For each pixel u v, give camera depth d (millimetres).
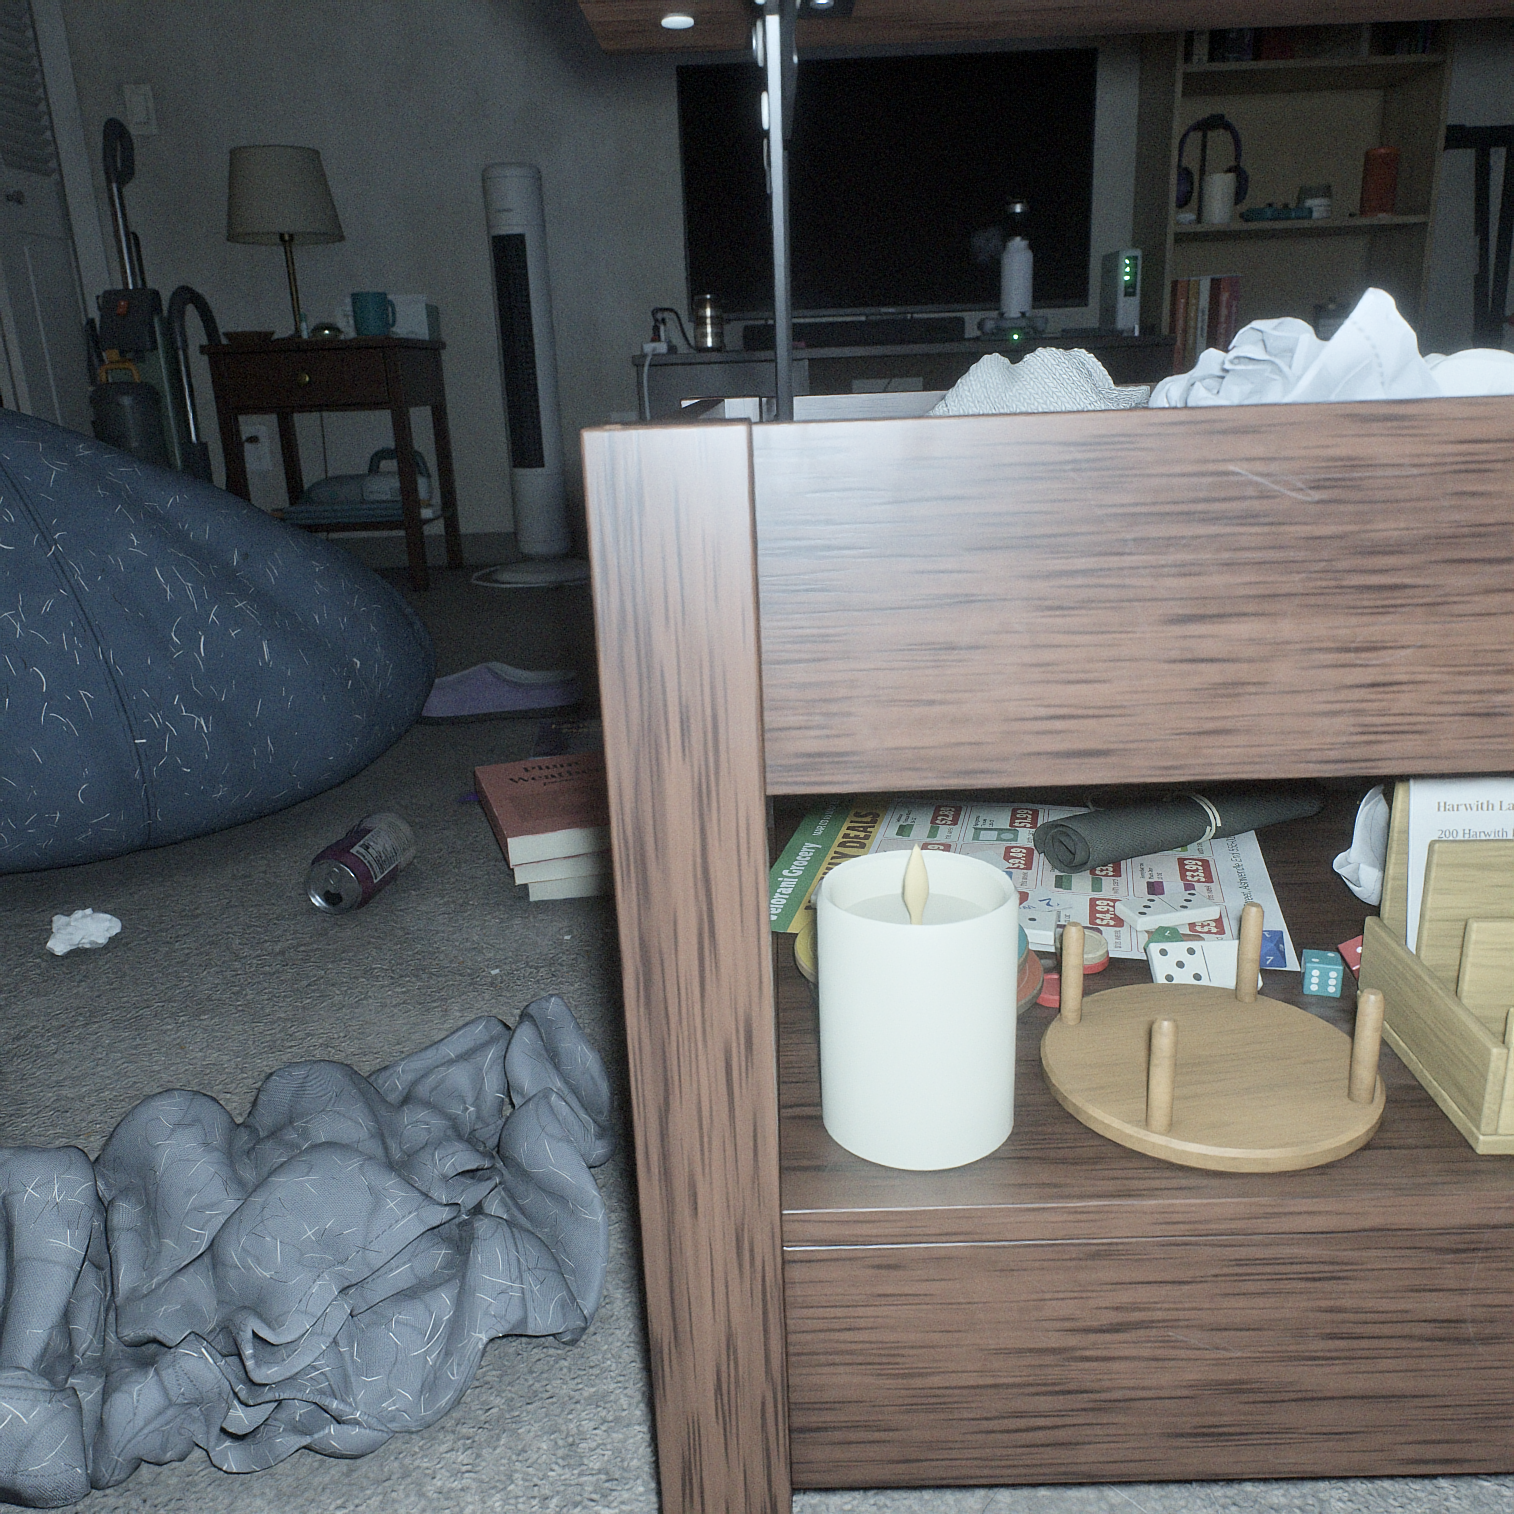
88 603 1111
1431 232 2859
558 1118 723
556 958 1070
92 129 3103
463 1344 587
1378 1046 466
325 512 2988
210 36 3041
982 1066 454
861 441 364
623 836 387
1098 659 382
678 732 377
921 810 824
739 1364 446
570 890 1191
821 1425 468
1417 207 2900
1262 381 404
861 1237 444
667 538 360
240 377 2858
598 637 369
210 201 3150
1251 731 388
